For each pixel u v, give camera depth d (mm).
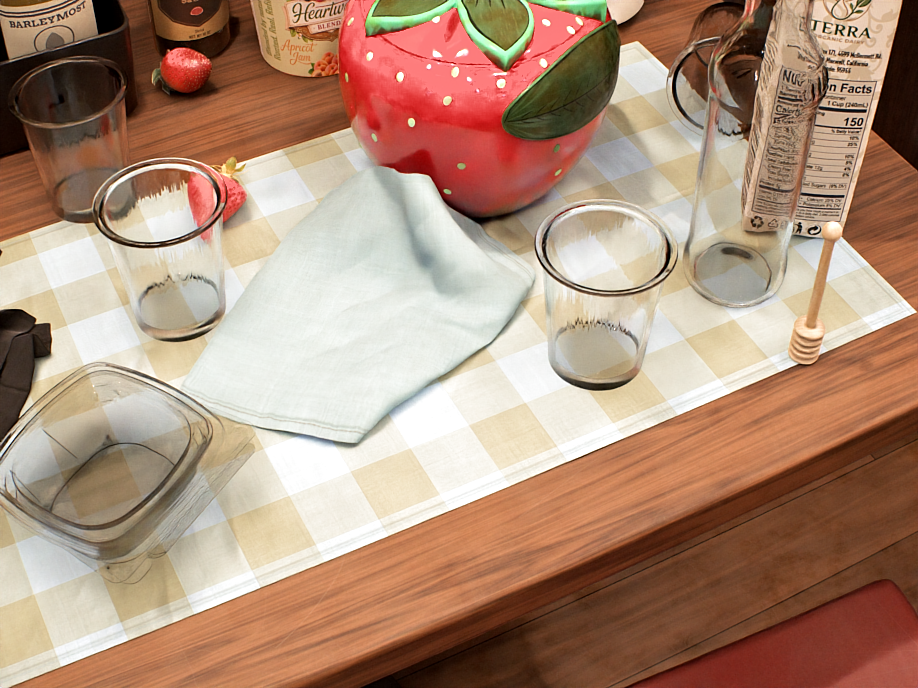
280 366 864
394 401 836
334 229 921
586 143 920
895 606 1068
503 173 887
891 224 966
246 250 946
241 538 781
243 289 919
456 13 865
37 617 742
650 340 887
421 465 817
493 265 893
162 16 1066
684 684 1024
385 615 747
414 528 787
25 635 734
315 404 836
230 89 1075
